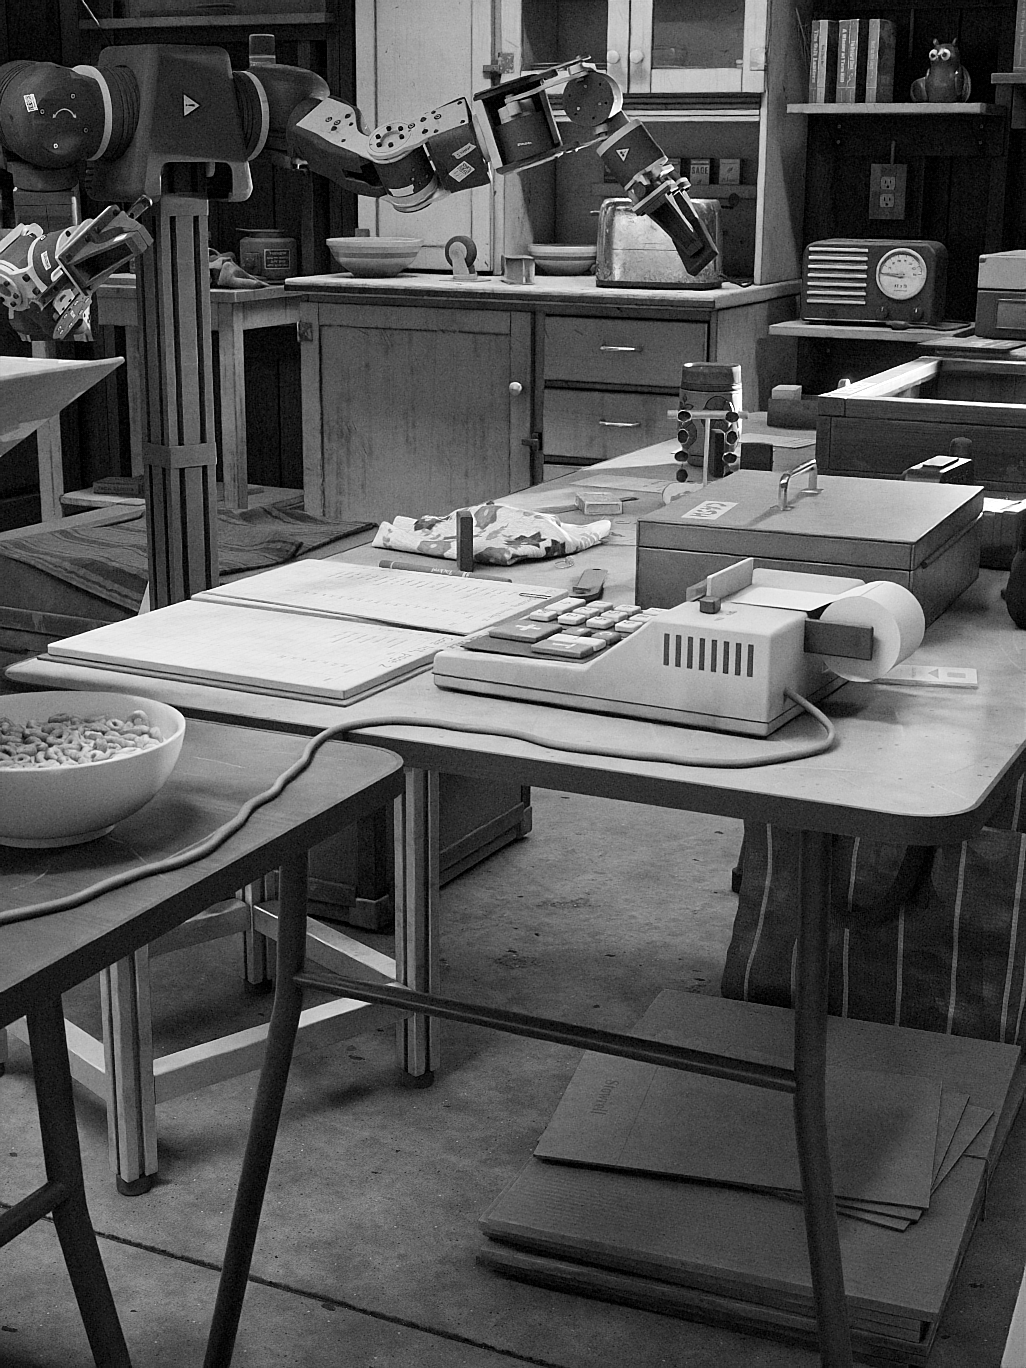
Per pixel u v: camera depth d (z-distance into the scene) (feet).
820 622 4.540
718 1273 6.336
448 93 15.206
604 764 4.276
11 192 18.416
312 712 4.658
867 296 14.307
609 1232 6.528
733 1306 6.347
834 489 5.993
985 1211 7.067
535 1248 6.657
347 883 9.621
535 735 4.418
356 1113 7.840
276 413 18.142
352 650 5.079
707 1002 8.300
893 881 8.201
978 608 5.769
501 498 7.551
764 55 14.029
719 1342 6.345
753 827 8.648
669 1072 7.576
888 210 14.821
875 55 14.114
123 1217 7.065
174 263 7.181
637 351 13.962
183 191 7.116
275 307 16.428
